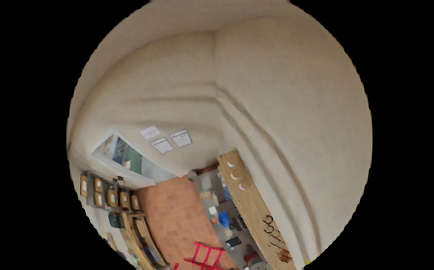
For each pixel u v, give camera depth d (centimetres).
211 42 41.5
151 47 27.0
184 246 106.4
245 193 62.8
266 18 7.7
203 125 110.2
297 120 21.3
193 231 138.8
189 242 116.9
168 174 225.1
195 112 90.1
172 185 207.7
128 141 70.7
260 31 14.1
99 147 94.2
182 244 109.7
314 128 16.1
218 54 45.9
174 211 166.5
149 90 51.1
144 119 66.7
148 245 68.9
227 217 103.1
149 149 98.0
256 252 54.7
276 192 40.8
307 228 14.4
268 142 38.9
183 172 202.4
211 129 122.7
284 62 16.0
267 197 51.9
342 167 7.2
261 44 18.2
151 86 49.7
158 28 10.8
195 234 133.9
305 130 19.4
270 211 50.6
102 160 58.5
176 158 142.0
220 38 33.7
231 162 68.8
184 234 130.5
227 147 111.3
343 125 6.8
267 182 48.3
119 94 36.1
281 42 11.9
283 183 34.2
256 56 23.7
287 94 21.2
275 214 44.1
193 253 94.6
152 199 176.4
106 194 65.8
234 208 111.4
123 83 33.0
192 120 96.6
